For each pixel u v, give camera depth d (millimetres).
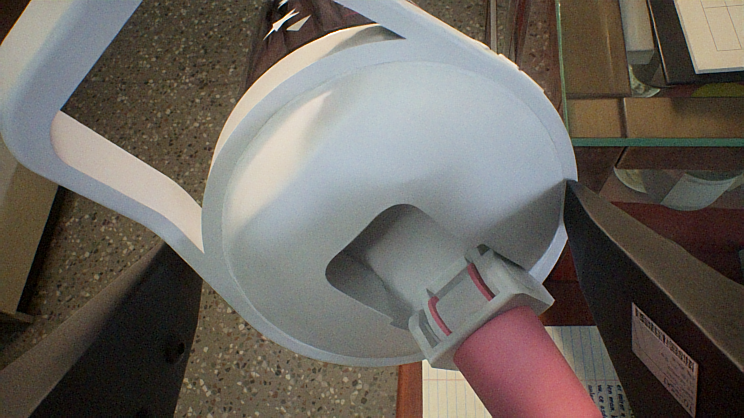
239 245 93
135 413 93
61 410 77
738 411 65
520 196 100
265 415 1176
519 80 98
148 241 1382
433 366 104
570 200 108
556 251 120
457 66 94
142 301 95
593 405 93
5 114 70
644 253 85
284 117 91
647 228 91
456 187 91
